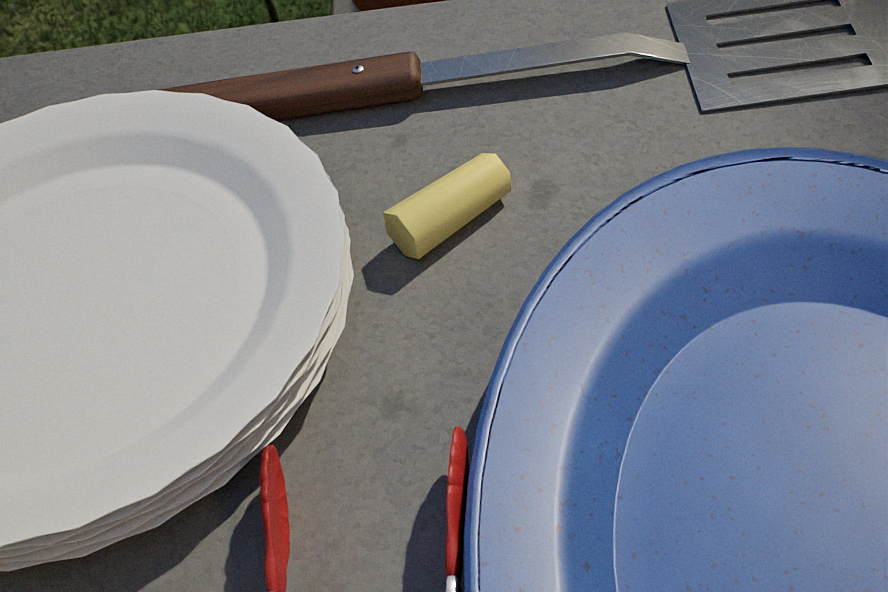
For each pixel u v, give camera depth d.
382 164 0.460
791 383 0.350
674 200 0.390
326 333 0.368
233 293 0.395
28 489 0.338
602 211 0.387
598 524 0.321
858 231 0.373
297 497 0.354
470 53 0.504
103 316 0.396
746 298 0.373
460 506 0.320
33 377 0.381
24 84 0.534
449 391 0.375
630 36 0.477
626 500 0.329
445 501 0.346
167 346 0.382
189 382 0.370
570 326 0.359
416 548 0.336
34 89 0.530
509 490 0.319
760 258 0.376
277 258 0.399
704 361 0.360
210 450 0.332
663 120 0.455
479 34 0.513
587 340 0.356
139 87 0.520
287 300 0.376
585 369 0.349
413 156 0.460
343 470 0.359
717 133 0.446
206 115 0.449
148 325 0.390
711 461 0.335
